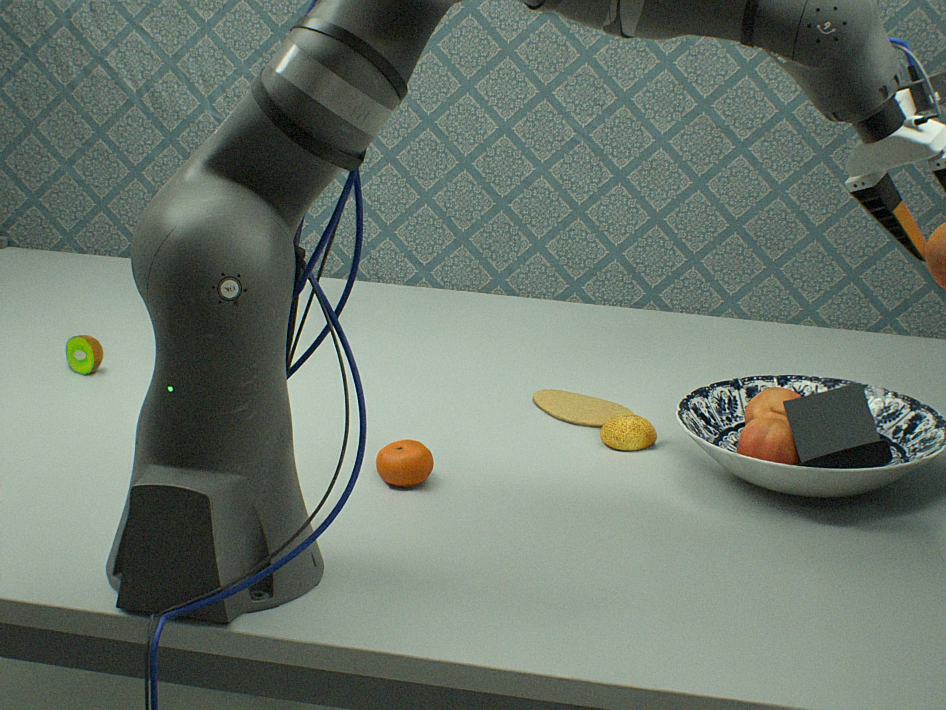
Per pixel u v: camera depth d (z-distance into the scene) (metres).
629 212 3.336
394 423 2.843
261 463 2.265
